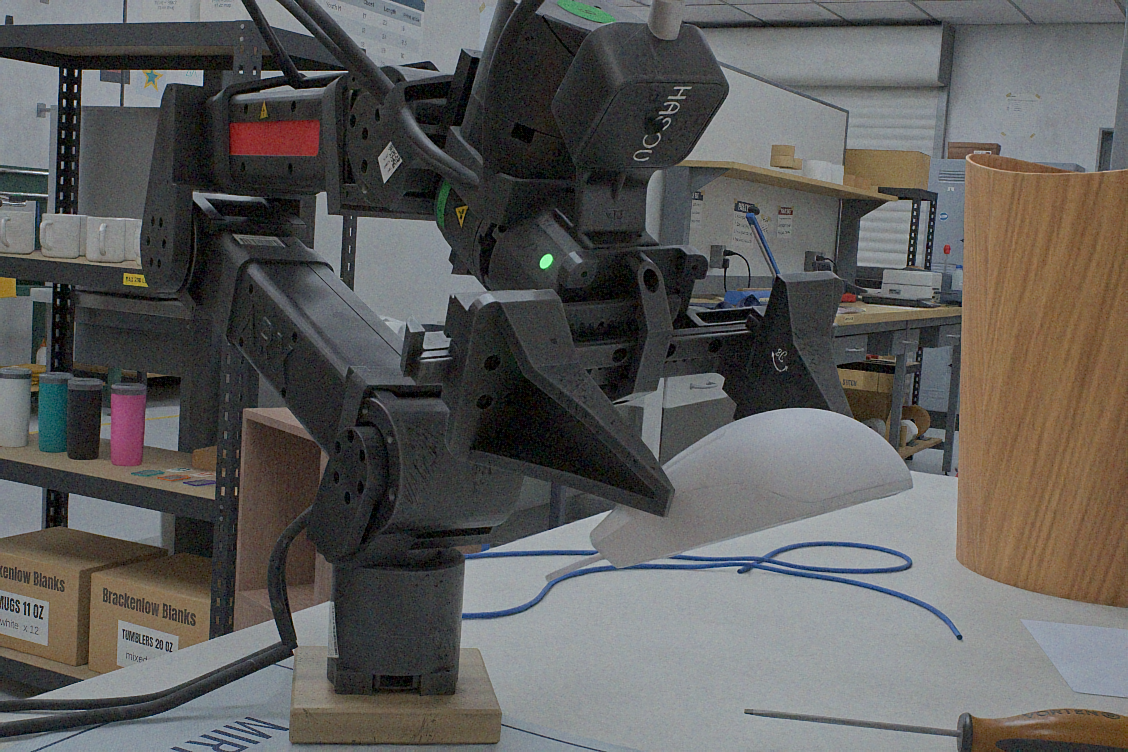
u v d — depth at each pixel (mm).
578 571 930
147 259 802
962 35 9520
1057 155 9273
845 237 7475
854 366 7574
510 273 506
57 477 3010
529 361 429
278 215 794
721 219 6037
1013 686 750
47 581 3110
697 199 5777
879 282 7483
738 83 6044
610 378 492
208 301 768
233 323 738
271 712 634
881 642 819
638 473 413
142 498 2895
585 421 423
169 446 6624
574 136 465
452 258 575
